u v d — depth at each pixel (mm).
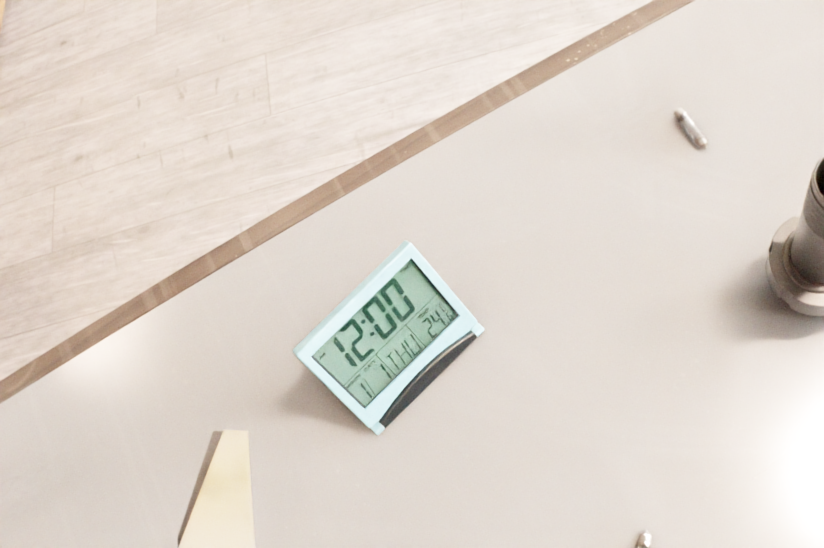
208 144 1734
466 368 512
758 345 472
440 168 566
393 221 560
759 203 502
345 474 506
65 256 1726
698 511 447
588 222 526
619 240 517
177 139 1761
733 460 452
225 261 581
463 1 1710
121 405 561
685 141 530
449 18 1702
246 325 559
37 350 1658
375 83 1685
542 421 488
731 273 491
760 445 451
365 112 1665
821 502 431
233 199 1667
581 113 555
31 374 589
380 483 498
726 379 470
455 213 551
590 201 531
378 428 506
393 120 1642
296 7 1817
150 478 536
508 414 495
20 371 592
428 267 485
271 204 1640
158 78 1843
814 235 395
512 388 500
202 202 1684
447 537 477
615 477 466
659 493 457
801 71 527
